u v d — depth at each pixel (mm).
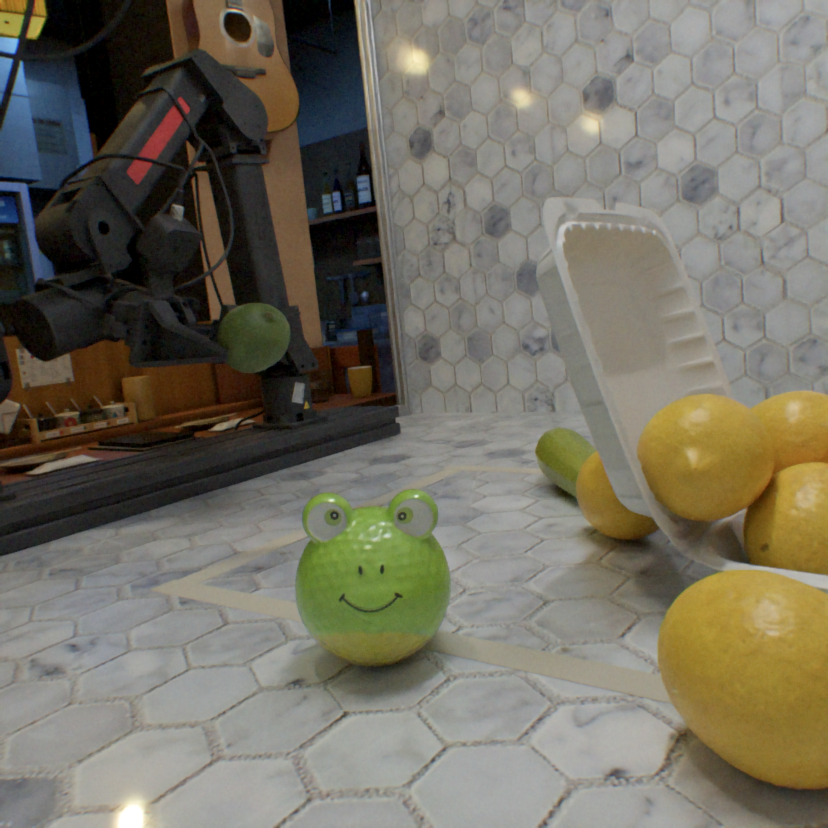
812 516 356
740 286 968
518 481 718
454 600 439
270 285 928
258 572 527
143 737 324
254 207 907
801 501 363
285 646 400
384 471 829
